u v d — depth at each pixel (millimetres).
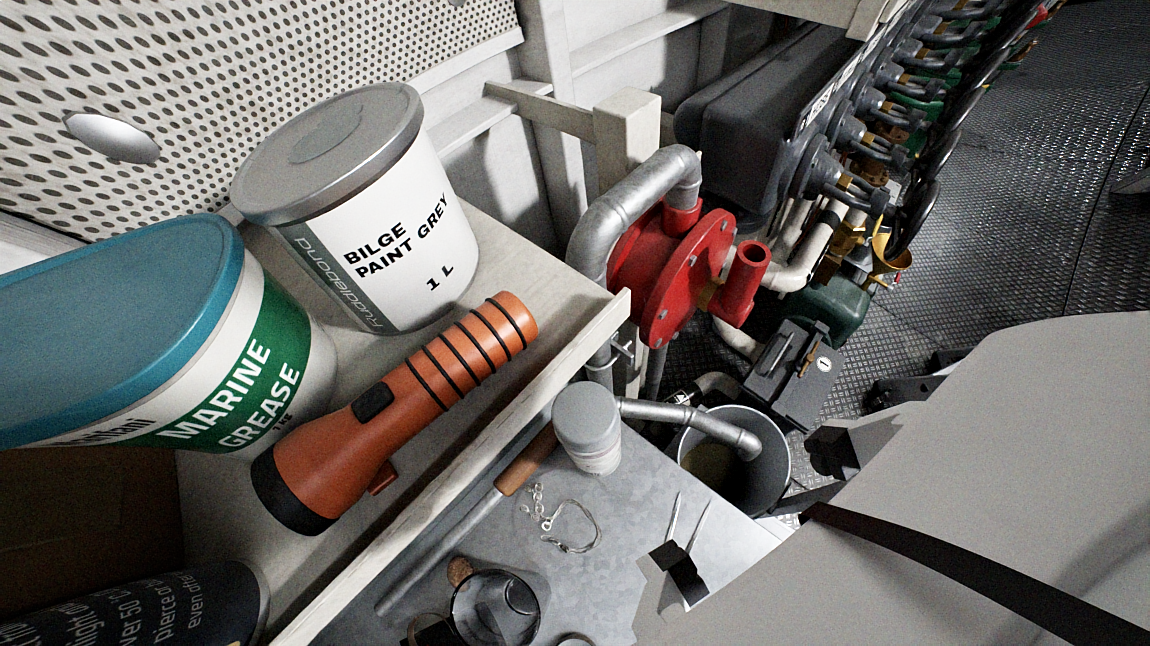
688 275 424
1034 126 2121
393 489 190
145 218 254
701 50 791
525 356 225
